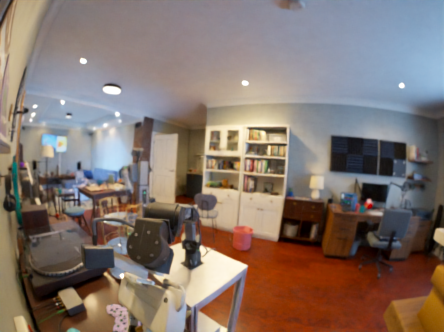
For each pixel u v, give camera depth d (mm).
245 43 1489
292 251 2308
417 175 1547
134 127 4755
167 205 329
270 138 2751
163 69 2128
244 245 2341
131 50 1585
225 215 3137
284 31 1192
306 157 2731
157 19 1126
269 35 1297
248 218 2928
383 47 850
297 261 2008
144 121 4484
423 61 620
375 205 2107
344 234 1872
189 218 570
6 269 227
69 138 5371
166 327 161
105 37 1248
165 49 1640
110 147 5462
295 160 2826
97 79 2203
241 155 2963
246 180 2958
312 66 1675
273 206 2712
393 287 949
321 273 1648
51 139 4531
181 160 6165
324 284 1426
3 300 104
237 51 1656
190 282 652
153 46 1560
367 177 2197
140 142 4497
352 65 1372
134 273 237
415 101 1368
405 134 1758
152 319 180
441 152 1227
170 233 281
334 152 2458
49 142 4462
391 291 909
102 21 997
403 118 1751
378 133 2059
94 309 379
